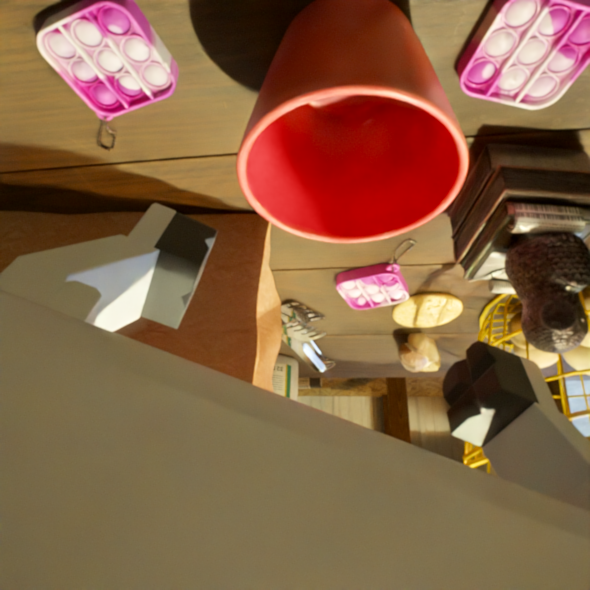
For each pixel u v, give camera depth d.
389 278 0.471
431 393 2.591
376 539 0.052
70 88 0.308
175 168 0.367
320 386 2.454
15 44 0.281
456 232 0.378
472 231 0.353
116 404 0.052
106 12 0.254
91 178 0.381
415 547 0.053
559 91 0.280
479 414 0.105
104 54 0.275
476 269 0.360
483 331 0.524
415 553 0.053
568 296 0.291
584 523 0.067
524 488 0.068
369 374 0.736
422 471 0.062
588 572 0.060
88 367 0.054
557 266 0.291
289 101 0.195
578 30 0.248
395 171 0.277
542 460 0.098
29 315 0.056
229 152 0.350
